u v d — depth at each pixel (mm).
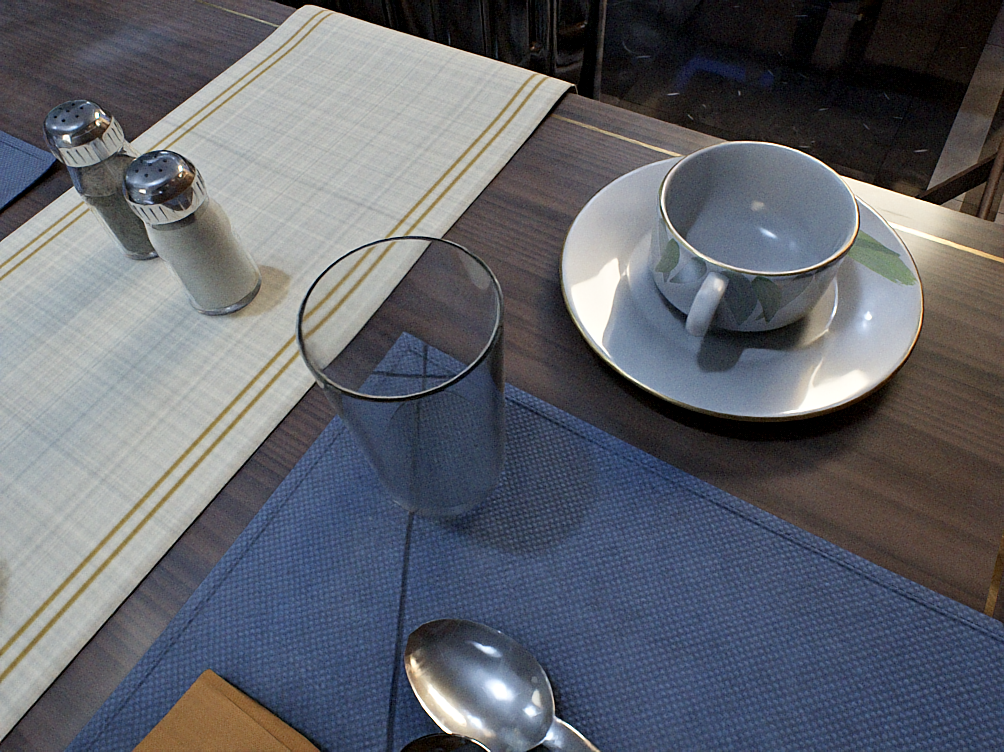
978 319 331
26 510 310
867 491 287
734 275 281
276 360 346
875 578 264
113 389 344
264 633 270
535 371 333
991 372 314
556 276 366
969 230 362
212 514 303
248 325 361
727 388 302
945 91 1570
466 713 245
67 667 271
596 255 353
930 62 1634
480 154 424
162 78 500
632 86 1666
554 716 236
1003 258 350
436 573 278
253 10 545
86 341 363
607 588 270
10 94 503
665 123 430
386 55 489
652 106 1618
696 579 269
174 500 306
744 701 244
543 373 332
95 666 270
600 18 1041
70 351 360
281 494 302
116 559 293
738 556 273
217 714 242
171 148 450
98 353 358
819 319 326
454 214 396
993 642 247
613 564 275
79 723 259
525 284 364
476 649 257
